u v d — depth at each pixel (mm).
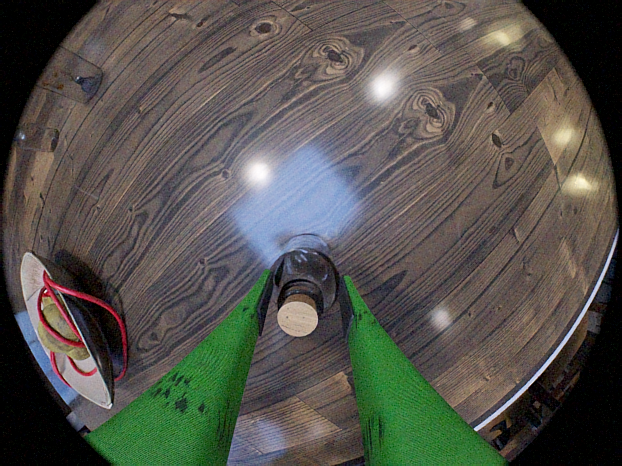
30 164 181
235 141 171
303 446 205
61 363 157
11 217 196
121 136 172
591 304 420
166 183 176
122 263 186
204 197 176
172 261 183
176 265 183
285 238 177
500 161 163
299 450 206
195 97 167
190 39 160
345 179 171
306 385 191
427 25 151
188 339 191
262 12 156
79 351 155
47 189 183
